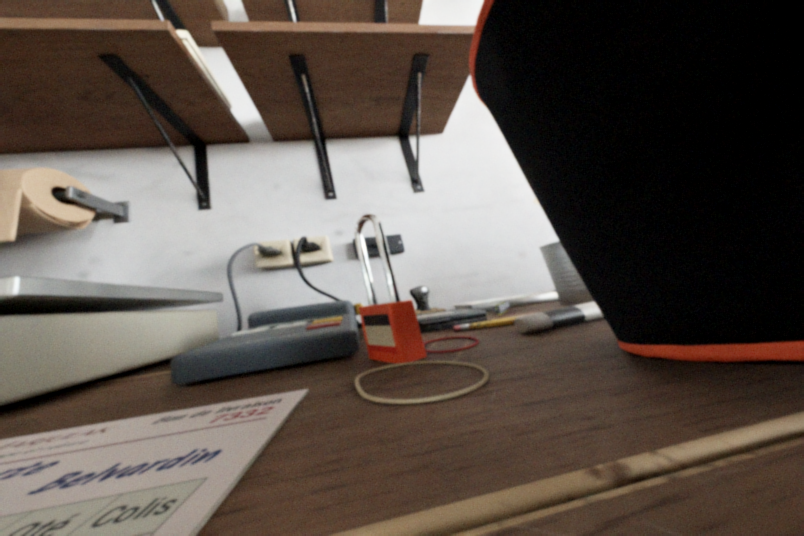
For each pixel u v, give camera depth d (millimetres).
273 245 499
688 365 91
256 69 417
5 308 196
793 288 53
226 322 487
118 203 518
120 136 516
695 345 68
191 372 168
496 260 580
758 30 58
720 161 64
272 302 505
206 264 510
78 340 201
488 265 574
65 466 78
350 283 531
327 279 528
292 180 576
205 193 542
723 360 62
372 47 407
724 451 51
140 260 499
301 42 385
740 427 55
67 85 400
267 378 160
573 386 87
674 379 82
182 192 542
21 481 72
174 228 521
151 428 99
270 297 507
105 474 70
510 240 596
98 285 217
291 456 68
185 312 327
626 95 74
